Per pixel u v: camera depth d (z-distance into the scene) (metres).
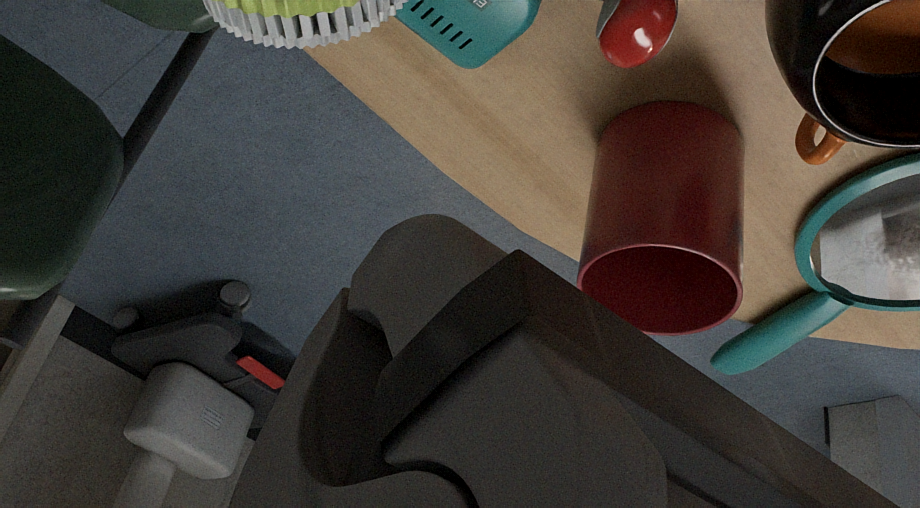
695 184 0.422
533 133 0.497
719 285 0.455
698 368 2.086
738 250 0.419
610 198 0.434
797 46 0.347
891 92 0.396
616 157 0.450
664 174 0.425
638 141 0.445
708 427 0.101
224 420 2.352
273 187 1.850
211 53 1.561
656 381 0.101
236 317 2.195
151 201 1.990
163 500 2.318
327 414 0.138
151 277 2.281
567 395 0.080
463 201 1.755
